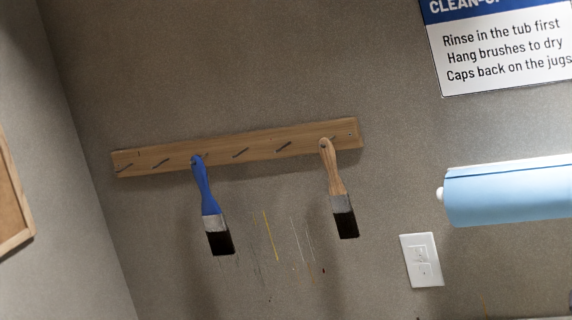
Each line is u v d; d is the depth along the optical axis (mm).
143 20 2247
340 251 2228
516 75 1928
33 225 2248
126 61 2303
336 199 2106
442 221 2099
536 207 1859
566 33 1859
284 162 2213
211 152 2263
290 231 2266
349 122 2094
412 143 2070
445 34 1961
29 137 2297
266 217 2281
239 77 2191
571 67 1876
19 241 2206
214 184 2311
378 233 2173
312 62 2105
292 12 2087
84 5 2302
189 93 2259
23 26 2315
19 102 2282
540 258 2032
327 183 2185
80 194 2421
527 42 1897
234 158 2243
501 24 1907
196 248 2394
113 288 2483
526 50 1903
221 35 2176
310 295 2300
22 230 2223
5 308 2178
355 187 2159
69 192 2390
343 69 2081
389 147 2095
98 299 2433
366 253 2202
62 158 2382
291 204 2241
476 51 1946
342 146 2119
